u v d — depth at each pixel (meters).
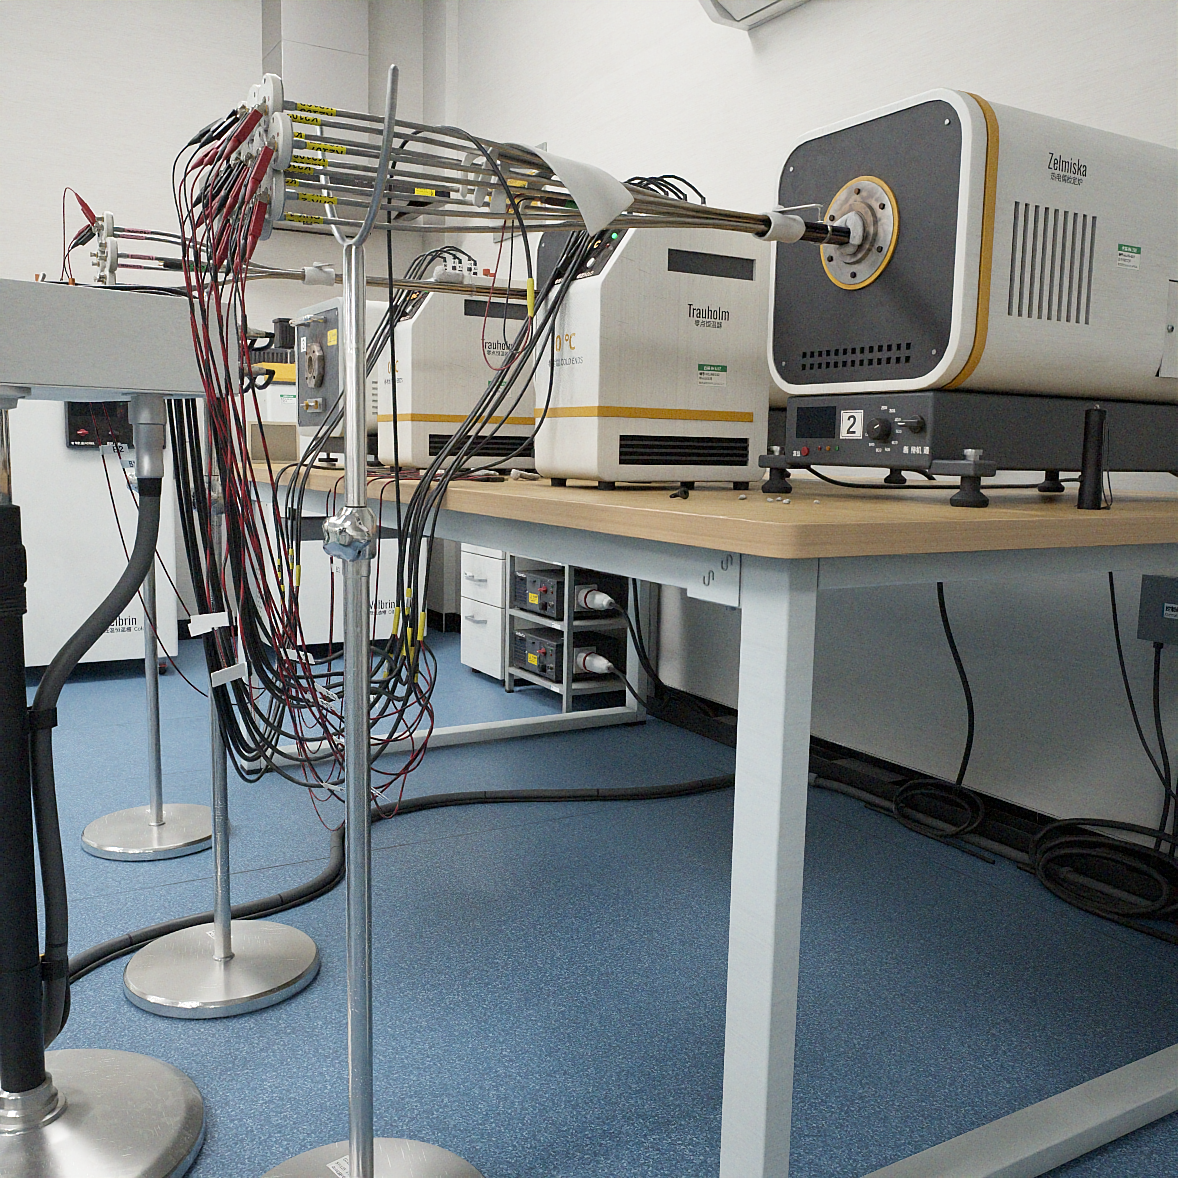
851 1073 1.522
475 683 3.958
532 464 2.190
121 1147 1.266
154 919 1.964
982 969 1.837
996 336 1.257
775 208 1.279
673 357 1.530
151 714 2.324
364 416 1.062
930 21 2.532
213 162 1.041
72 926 1.928
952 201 1.227
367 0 4.463
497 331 2.118
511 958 1.844
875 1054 1.571
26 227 4.224
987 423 1.320
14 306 1.162
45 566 3.710
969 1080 1.509
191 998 1.634
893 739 2.744
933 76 2.533
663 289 1.508
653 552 1.177
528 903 2.068
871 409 1.352
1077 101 2.222
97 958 1.790
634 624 3.386
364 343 1.054
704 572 1.095
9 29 4.115
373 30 4.786
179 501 1.592
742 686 1.052
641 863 2.278
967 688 2.441
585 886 2.153
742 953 1.072
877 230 1.317
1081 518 1.103
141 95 4.366
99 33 4.265
